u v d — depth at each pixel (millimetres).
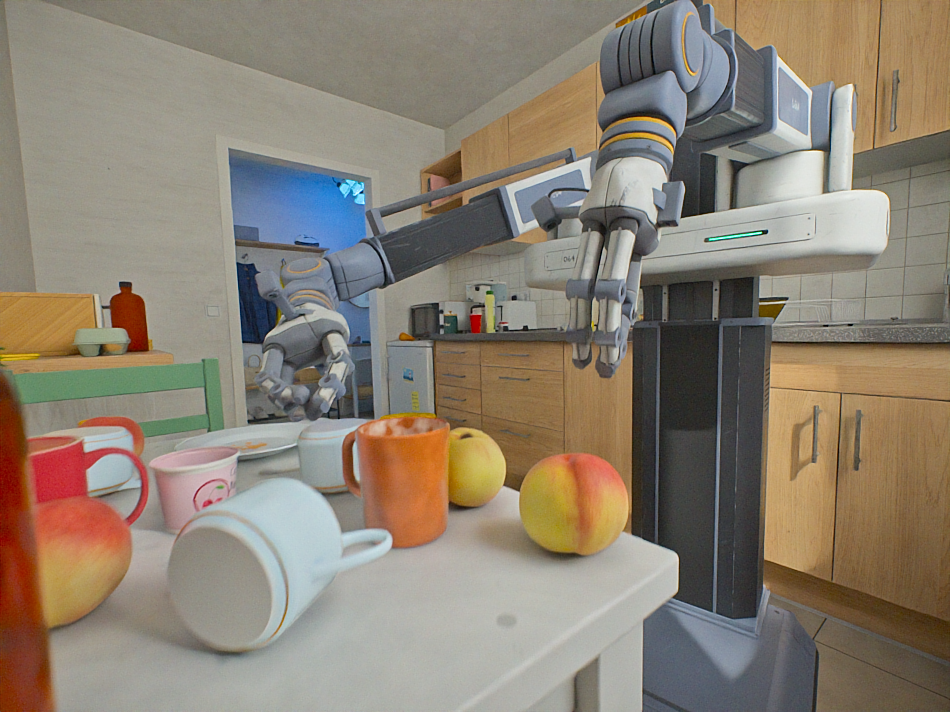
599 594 291
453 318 2783
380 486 352
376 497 356
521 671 231
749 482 927
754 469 925
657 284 982
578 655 262
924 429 1121
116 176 2290
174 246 2461
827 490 1288
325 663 237
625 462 1807
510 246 2777
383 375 3298
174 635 262
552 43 2494
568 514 316
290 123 2810
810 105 651
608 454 1869
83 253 2225
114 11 2163
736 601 948
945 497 1101
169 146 2423
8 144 1805
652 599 314
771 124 494
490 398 2445
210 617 240
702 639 920
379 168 3208
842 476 1258
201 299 2555
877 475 1199
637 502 1079
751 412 914
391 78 2797
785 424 1358
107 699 217
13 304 1136
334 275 594
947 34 1207
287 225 4494
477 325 2500
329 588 306
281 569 232
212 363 1061
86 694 220
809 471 1319
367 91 2941
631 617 298
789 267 735
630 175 322
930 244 1484
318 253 4686
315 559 253
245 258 4251
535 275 923
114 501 481
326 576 265
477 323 2498
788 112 544
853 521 1246
